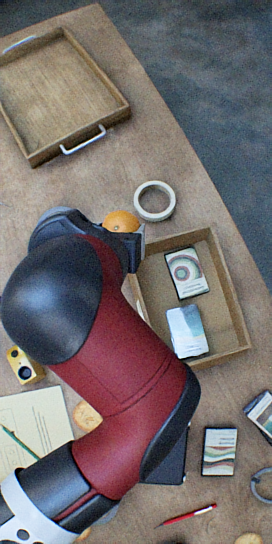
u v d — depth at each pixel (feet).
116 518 2.582
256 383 2.751
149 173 3.149
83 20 3.622
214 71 6.423
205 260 2.959
